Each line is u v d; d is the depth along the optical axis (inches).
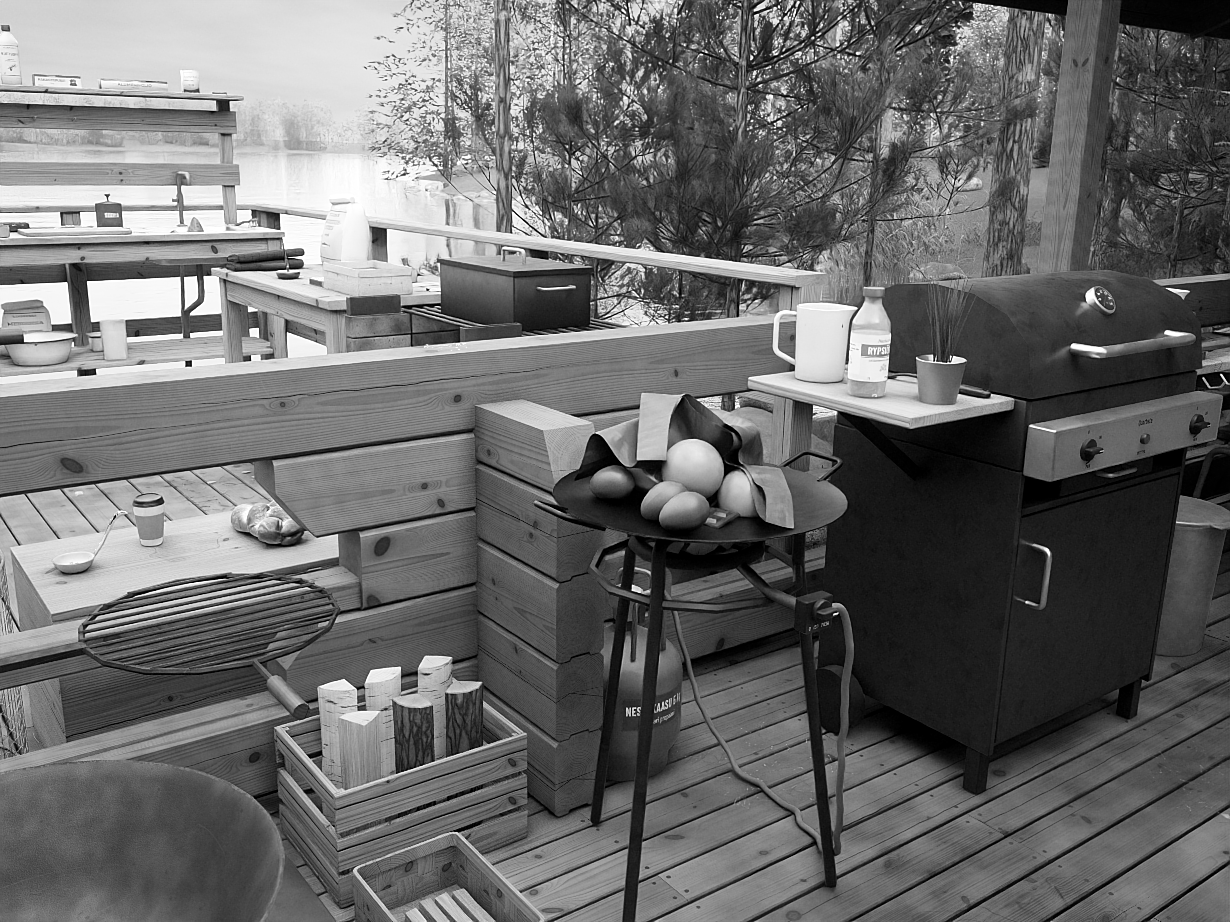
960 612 91.01
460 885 79.39
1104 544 94.14
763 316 110.68
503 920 74.59
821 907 78.41
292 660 85.00
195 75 220.91
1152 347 87.65
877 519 96.77
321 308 148.19
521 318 128.13
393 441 86.06
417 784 78.63
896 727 103.47
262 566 93.52
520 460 84.68
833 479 100.29
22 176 209.00
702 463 68.90
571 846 84.80
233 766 83.89
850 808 90.37
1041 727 103.91
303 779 85.86
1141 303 93.81
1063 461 83.26
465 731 83.18
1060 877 82.19
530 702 88.62
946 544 91.19
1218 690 111.95
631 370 97.74
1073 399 86.55
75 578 90.17
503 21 193.63
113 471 74.18
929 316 81.40
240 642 92.58
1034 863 83.73
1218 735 103.07
